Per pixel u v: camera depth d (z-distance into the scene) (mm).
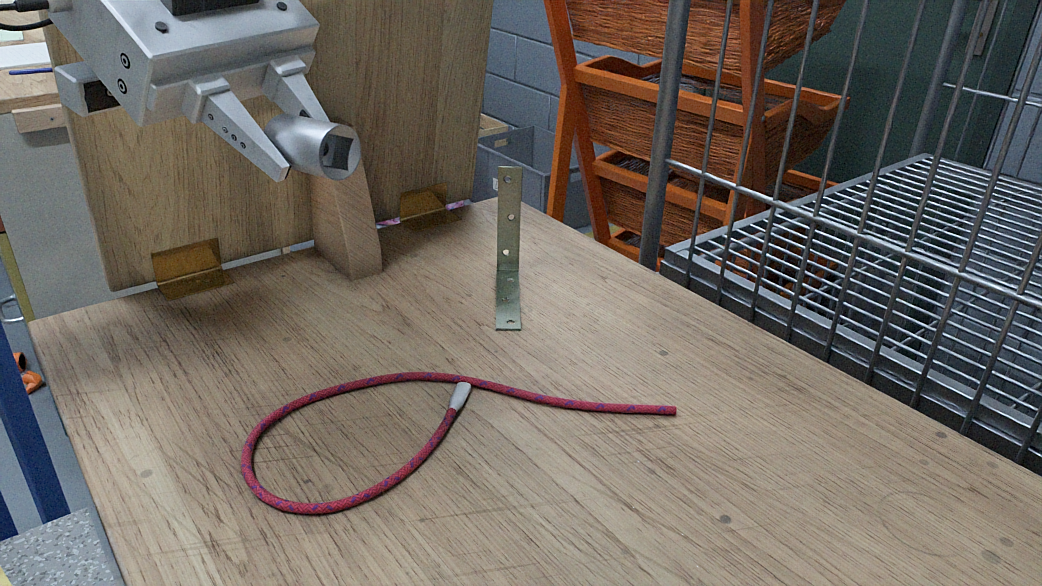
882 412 661
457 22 866
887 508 561
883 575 508
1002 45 1889
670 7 845
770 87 2137
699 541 529
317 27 454
